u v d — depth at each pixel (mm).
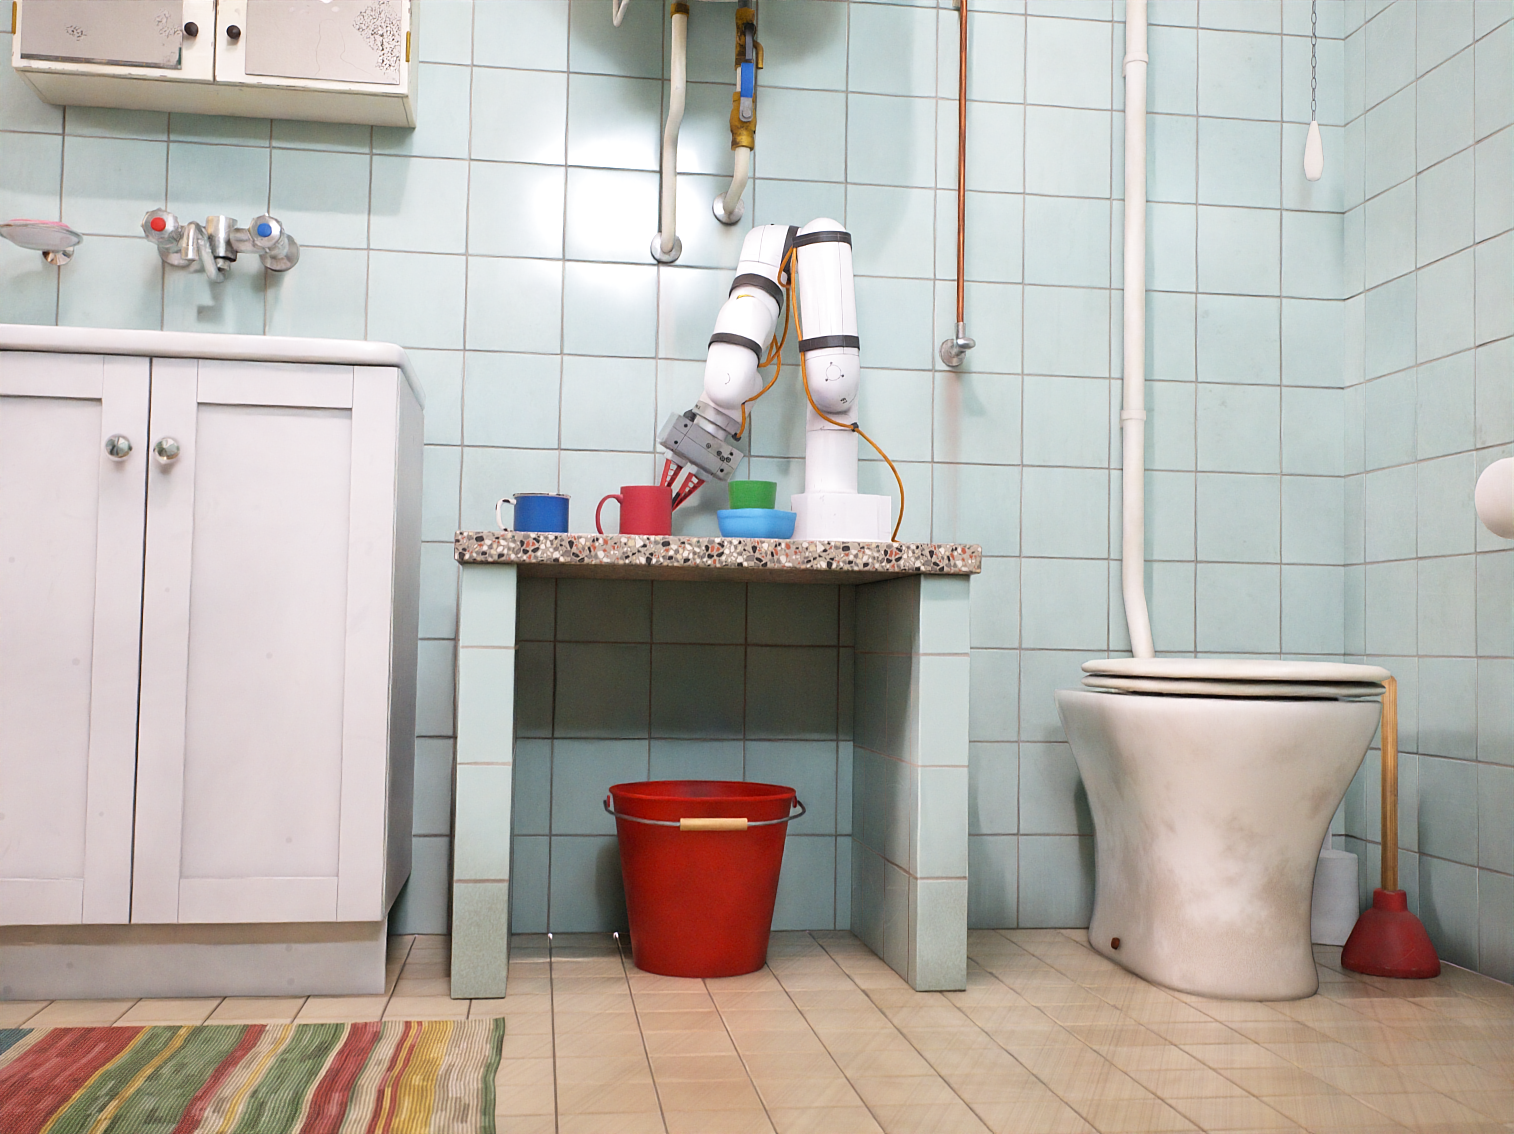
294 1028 1791
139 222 2376
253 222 2276
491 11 2470
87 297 2360
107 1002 1923
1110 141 2612
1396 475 2482
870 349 2534
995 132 2582
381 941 1992
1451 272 2346
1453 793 2308
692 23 2516
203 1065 1632
